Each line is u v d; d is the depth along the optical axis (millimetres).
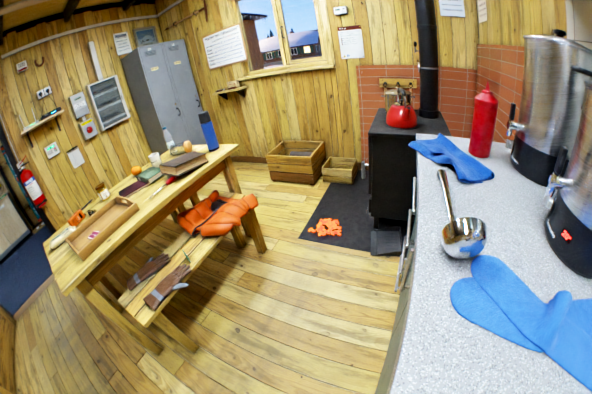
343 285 1330
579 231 194
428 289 305
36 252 2077
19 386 533
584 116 171
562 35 235
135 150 2546
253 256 1663
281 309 1261
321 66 1967
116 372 901
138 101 2343
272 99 2432
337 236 1690
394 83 1769
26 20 872
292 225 1887
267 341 1097
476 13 1122
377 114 1544
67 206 1801
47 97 1417
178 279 960
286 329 1146
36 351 869
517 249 301
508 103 893
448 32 1338
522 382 131
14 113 1118
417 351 231
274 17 1948
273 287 1406
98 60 1836
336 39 1800
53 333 1060
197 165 1266
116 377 872
